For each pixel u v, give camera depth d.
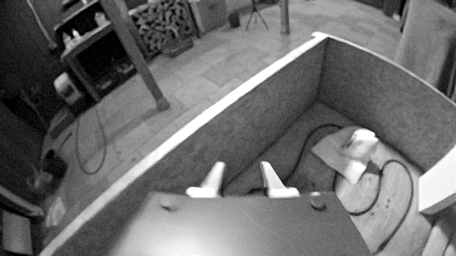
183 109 1.671
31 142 1.699
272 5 3.383
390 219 0.411
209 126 0.380
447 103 0.274
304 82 0.595
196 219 0.060
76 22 1.701
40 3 1.101
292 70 0.496
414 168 0.474
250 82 0.419
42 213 1.195
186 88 1.872
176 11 2.363
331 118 0.699
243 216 0.061
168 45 2.655
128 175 0.323
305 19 2.616
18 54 1.220
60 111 2.157
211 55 2.231
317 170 0.582
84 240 0.296
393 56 1.678
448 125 0.295
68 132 1.959
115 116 1.865
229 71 1.913
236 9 3.457
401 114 0.454
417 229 0.349
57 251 0.237
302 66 0.524
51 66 1.753
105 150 1.554
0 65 1.022
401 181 0.468
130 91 2.126
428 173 0.390
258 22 2.748
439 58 0.592
